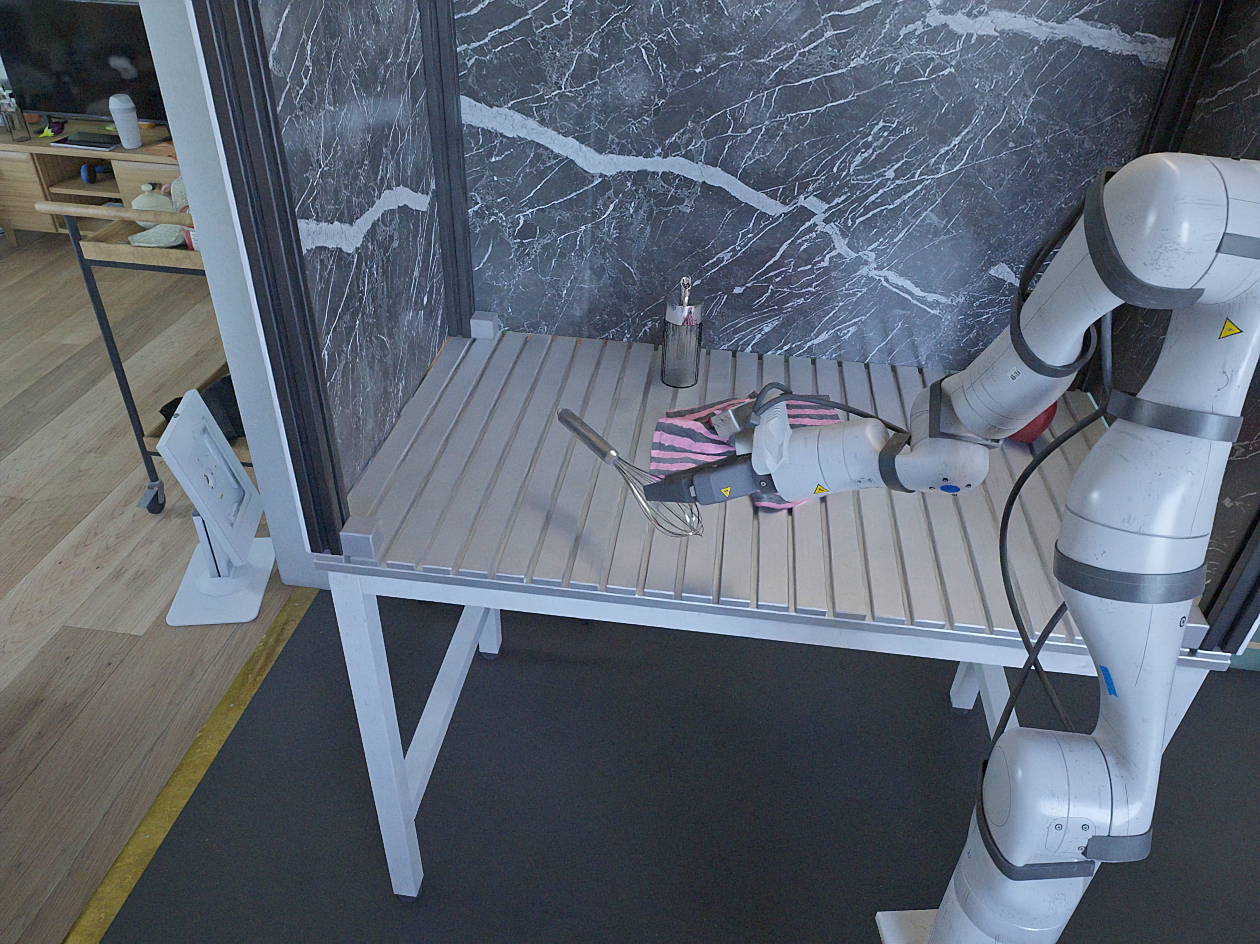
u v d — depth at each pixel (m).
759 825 1.729
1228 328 0.599
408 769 1.545
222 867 1.626
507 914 1.574
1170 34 1.248
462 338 1.604
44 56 3.493
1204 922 1.603
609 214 1.488
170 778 1.770
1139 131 1.321
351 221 1.152
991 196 1.398
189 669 1.995
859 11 1.279
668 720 1.924
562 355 1.565
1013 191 1.390
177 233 2.034
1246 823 1.767
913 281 1.488
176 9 1.497
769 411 0.928
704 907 1.595
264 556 2.291
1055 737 0.704
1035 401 0.743
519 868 1.643
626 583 1.104
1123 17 1.244
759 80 1.346
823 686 2.014
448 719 1.667
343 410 1.185
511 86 1.394
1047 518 1.236
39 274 3.613
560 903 1.593
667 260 1.520
